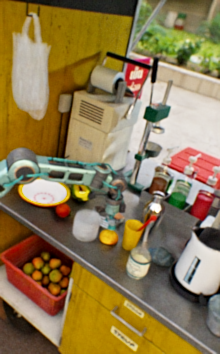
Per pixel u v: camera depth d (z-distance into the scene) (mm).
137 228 1289
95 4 1517
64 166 1082
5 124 1388
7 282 1723
